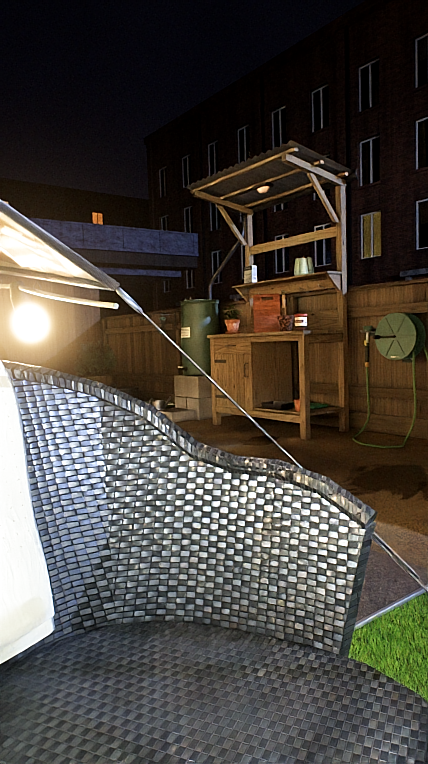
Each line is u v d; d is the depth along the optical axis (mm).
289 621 651
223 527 707
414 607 1602
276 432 4644
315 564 651
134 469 733
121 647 633
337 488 657
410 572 865
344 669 576
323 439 4252
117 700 539
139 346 7433
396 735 479
